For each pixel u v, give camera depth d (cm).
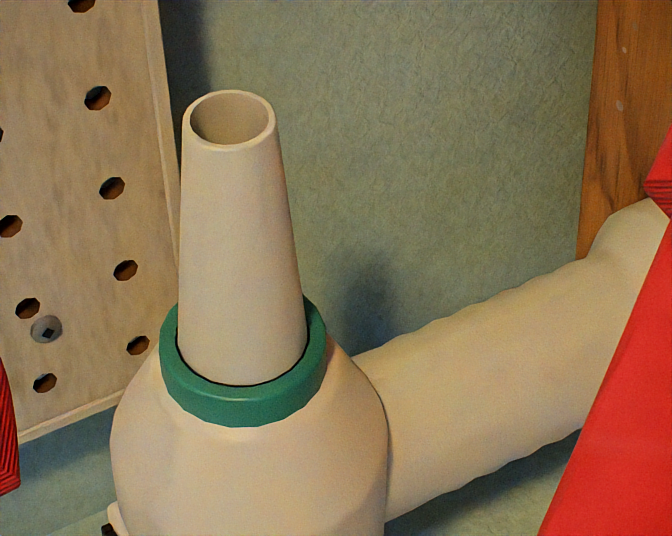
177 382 31.4
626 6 38.3
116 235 36.6
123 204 36.1
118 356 39.0
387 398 35.4
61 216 35.4
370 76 41.1
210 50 37.9
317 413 32.0
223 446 31.5
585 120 46.6
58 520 45.2
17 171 34.0
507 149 45.6
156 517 32.7
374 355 36.5
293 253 30.1
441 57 42.0
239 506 31.9
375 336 47.5
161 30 33.7
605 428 5.5
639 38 38.3
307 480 32.1
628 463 5.3
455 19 41.4
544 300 37.5
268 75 39.3
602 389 5.6
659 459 5.2
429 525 45.2
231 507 32.0
